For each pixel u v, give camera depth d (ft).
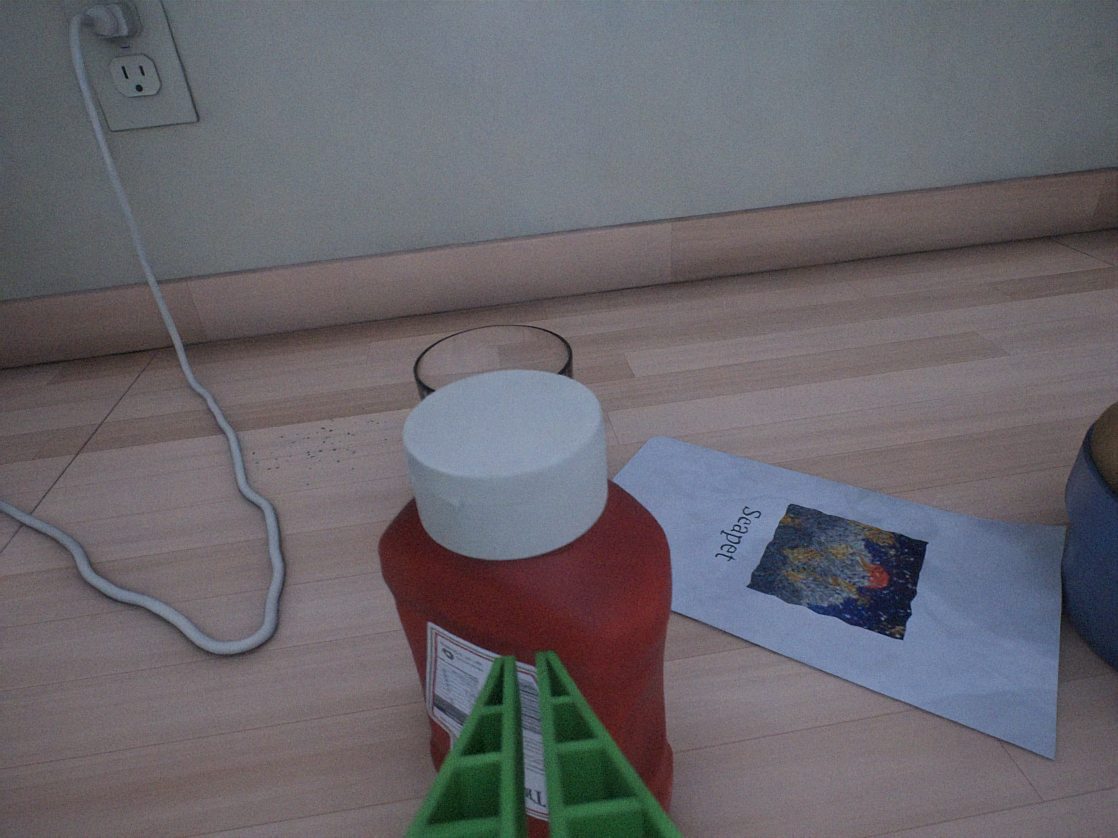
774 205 2.156
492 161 1.977
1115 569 0.846
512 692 0.406
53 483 1.509
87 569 1.227
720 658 0.986
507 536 0.507
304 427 1.622
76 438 1.665
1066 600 0.991
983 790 0.800
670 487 1.317
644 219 2.124
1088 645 0.953
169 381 1.888
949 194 2.154
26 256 1.939
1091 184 2.200
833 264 2.224
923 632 0.988
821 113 2.029
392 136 1.907
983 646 0.960
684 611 1.056
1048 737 0.841
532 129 1.946
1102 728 0.850
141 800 0.872
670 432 1.483
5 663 1.081
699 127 2.004
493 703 0.415
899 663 0.948
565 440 0.508
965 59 2.002
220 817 0.846
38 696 1.022
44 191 1.860
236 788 0.876
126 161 1.850
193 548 1.283
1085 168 2.229
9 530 1.374
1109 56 2.051
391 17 1.761
